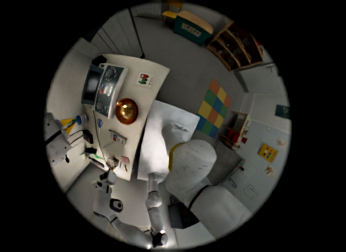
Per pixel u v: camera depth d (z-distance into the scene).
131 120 0.323
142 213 0.286
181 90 1.011
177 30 0.439
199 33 0.370
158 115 0.439
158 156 0.557
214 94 1.087
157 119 0.447
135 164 0.931
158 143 0.510
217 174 1.029
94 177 0.337
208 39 0.517
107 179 0.205
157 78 0.301
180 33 0.498
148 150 0.522
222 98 1.136
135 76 0.278
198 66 0.869
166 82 0.938
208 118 1.248
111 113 0.293
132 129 0.376
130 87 0.295
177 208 0.352
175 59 0.797
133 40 0.292
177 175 0.140
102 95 0.232
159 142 0.508
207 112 1.199
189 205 0.080
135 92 0.310
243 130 0.897
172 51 0.725
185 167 0.125
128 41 0.261
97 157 0.405
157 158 0.564
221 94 1.101
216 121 1.307
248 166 0.645
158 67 0.278
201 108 1.155
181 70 0.885
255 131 0.750
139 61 0.246
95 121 0.307
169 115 0.449
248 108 1.410
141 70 0.270
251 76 0.522
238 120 1.351
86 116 0.261
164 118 0.451
